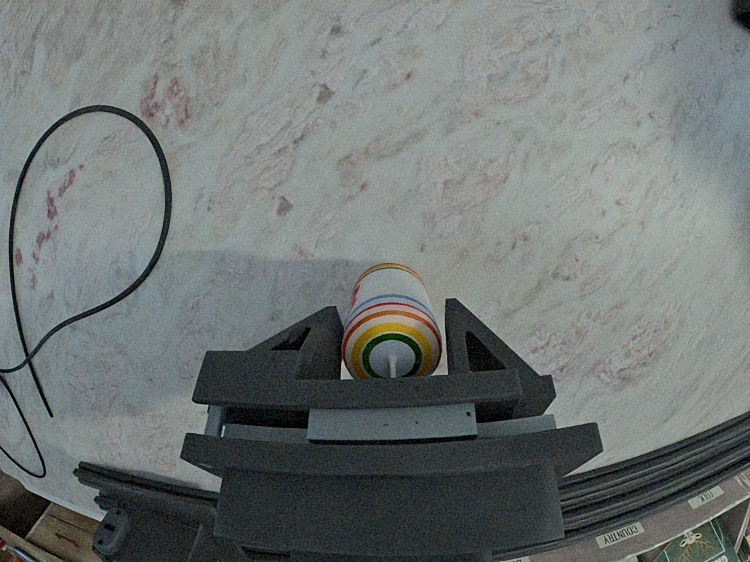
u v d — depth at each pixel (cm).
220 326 19.3
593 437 6.4
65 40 12.6
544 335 19.4
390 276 15.9
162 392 21.4
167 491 24.9
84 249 17.6
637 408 21.9
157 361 20.4
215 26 13.4
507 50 14.0
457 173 16.3
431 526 6.0
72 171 15.8
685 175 15.6
